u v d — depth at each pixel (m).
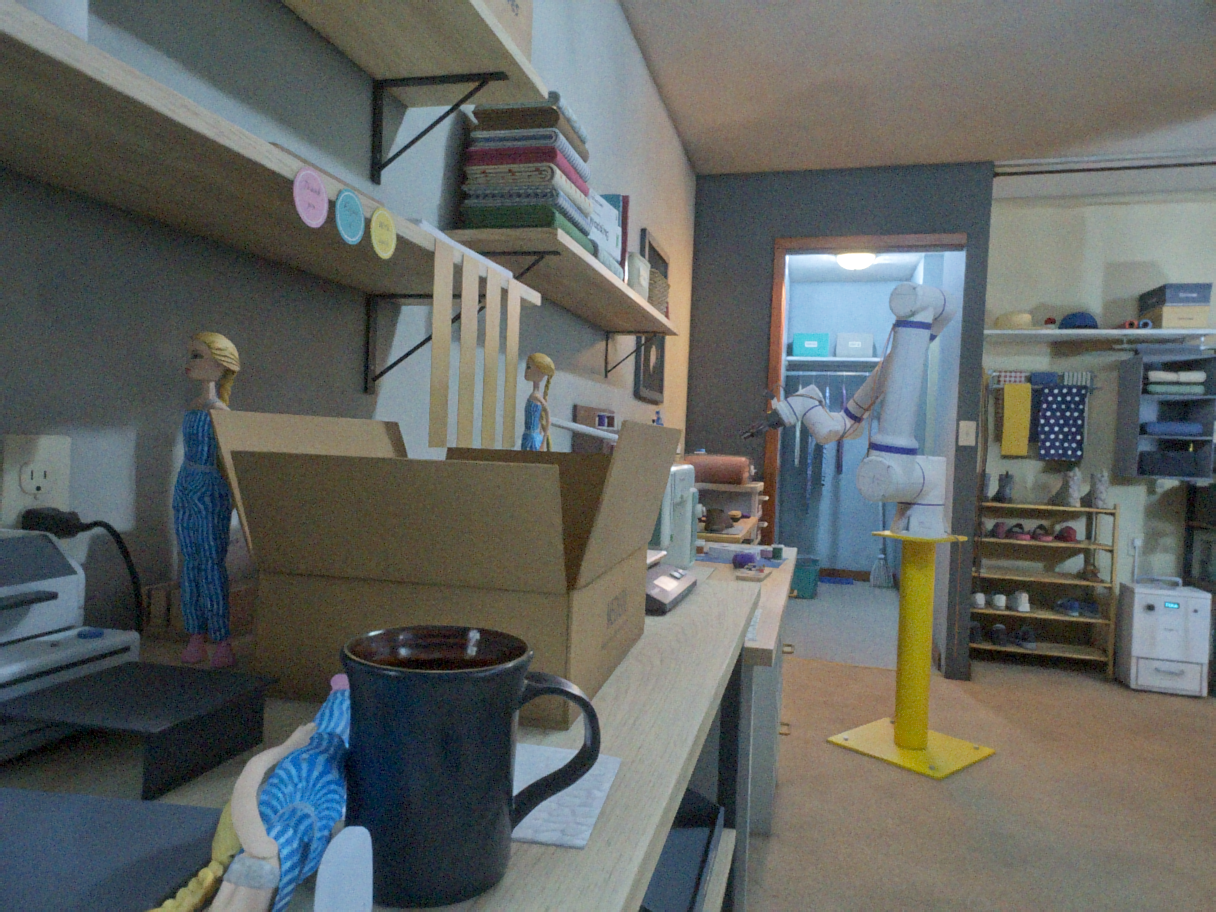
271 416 0.755
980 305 4.002
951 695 3.781
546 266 1.718
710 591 1.222
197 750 0.516
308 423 0.810
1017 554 4.561
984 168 3.993
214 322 0.975
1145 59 2.955
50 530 0.744
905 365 2.861
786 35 2.843
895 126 3.598
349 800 0.399
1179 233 4.364
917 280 6.214
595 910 0.387
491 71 1.235
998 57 2.959
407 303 1.366
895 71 3.084
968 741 3.192
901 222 4.085
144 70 0.868
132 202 0.815
